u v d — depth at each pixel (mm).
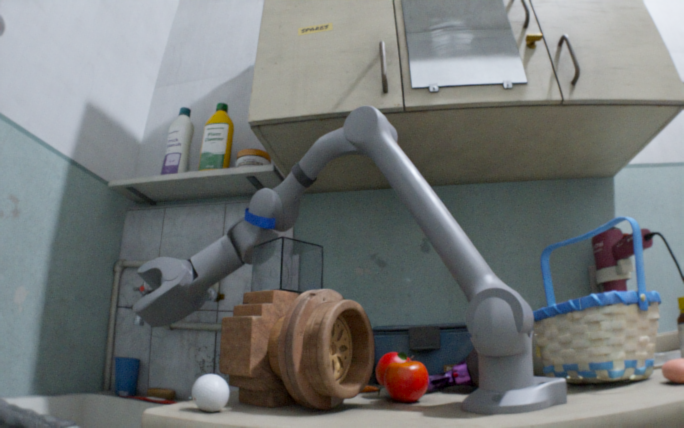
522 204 976
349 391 442
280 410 442
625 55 656
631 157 839
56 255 864
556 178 972
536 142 795
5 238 713
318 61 758
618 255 755
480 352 405
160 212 1137
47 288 824
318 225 1050
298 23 804
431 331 728
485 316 400
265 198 676
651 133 726
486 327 394
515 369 395
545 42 694
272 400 464
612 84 640
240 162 1012
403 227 1010
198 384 402
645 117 671
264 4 844
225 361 474
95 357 960
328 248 1025
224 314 1002
